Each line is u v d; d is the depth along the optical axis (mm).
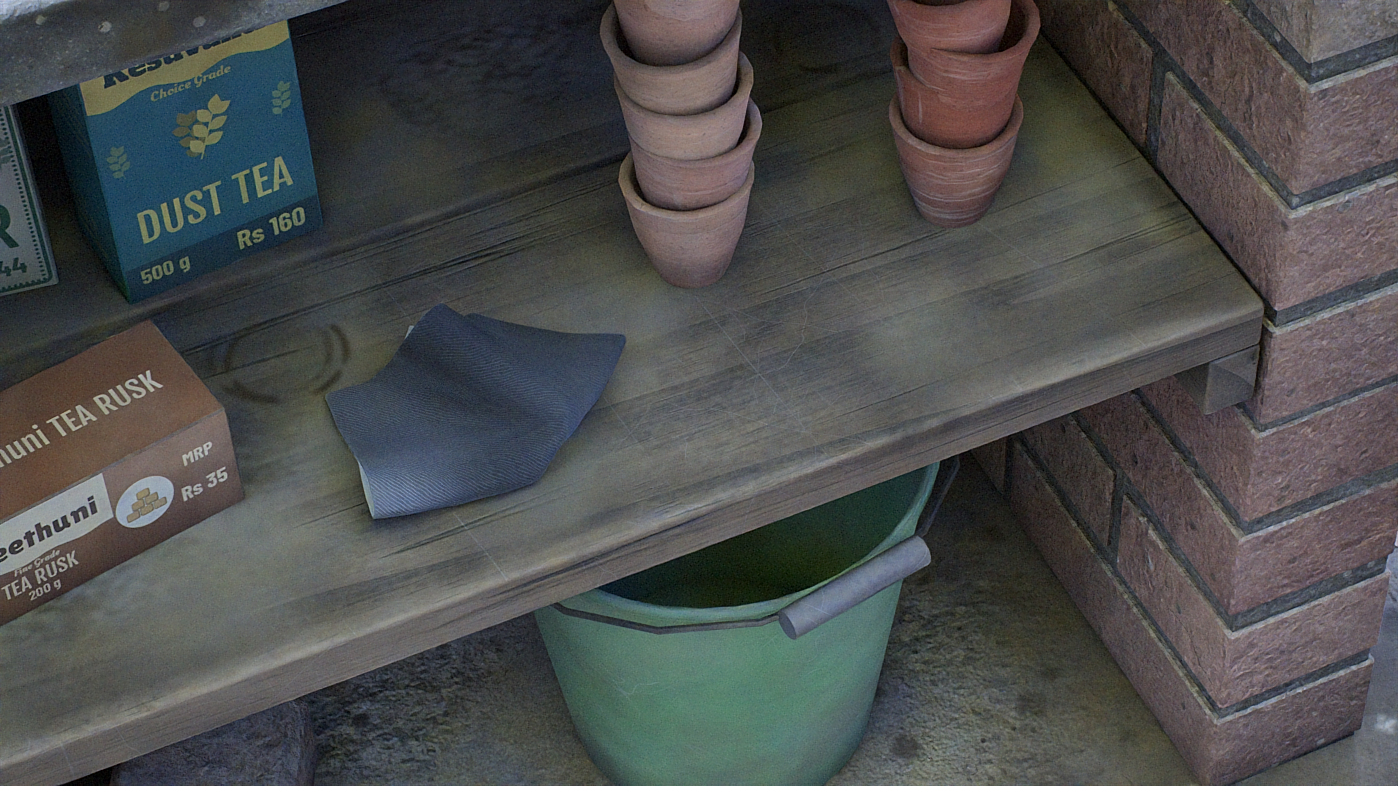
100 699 1403
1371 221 1530
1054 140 1635
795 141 1643
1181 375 1599
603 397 1520
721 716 1751
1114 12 1611
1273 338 1563
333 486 1487
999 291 1560
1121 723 1891
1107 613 1901
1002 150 1547
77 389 1448
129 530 1447
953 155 1536
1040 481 1935
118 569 1456
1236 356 1566
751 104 1521
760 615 1658
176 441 1429
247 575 1450
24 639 1429
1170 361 1545
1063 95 1660
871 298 1560
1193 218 1591
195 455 1443
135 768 1811
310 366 1543
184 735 1419
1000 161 1555
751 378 1525
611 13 1471
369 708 1923
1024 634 1942
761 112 1668
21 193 1541
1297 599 1747
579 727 1861
